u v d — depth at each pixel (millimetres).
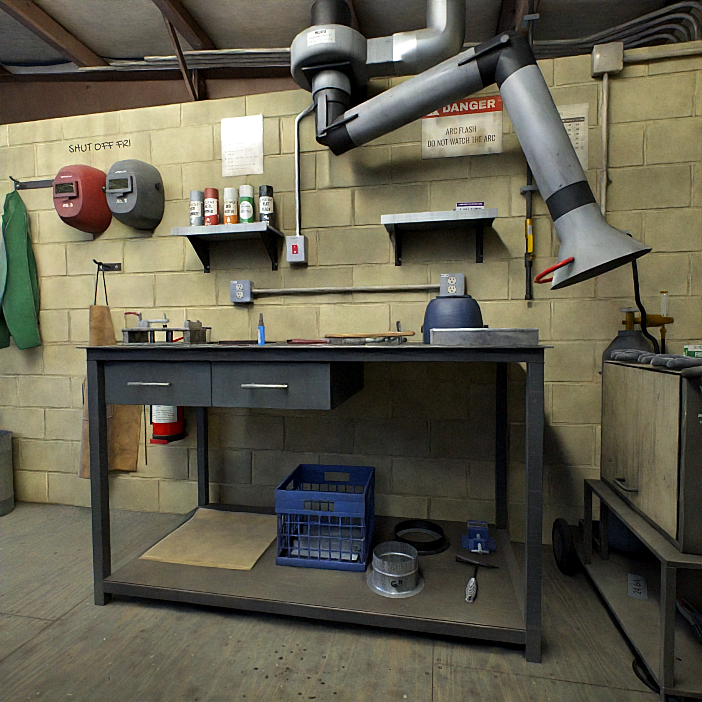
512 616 1295
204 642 1327
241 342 1655
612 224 1826
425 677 1186
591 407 1872
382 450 2057
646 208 1799
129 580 1499
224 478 2222
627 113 1799
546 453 1915
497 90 1893
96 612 1475
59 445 2408
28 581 1665
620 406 1346
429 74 1581
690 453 997
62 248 2352
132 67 3041
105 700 1117
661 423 1097
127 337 1560
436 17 1675
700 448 992
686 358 1097
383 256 2018
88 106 3308
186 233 1964
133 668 1225
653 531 1127
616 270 1831
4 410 2470
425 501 2028
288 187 2093
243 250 2151
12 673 1209
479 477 1975
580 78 1828
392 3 2430
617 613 1262
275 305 2134
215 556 1642
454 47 1692
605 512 1553
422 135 1958
